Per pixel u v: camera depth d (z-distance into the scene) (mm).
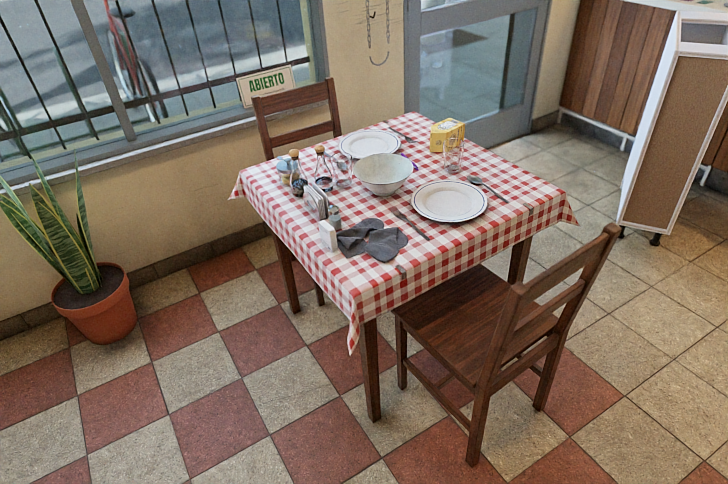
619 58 2975
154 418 1872
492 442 1715
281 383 1961
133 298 2401
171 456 1747
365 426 1792
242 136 2345
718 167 2718
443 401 1633
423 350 2046
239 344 2132
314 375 1981
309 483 1642
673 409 1770
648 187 2274
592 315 2138
